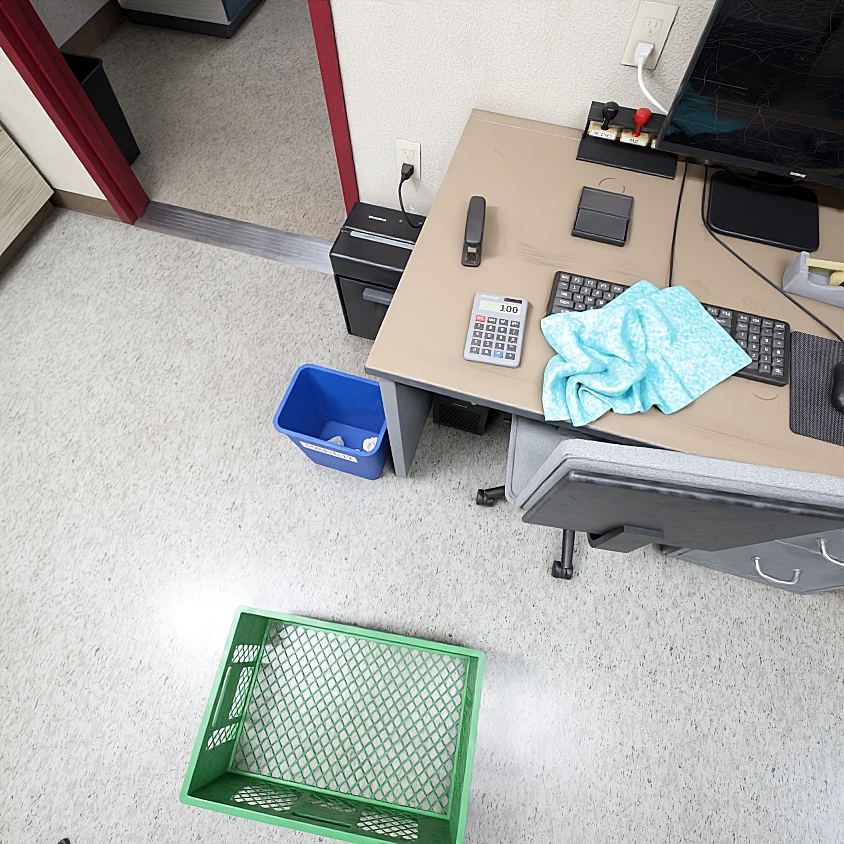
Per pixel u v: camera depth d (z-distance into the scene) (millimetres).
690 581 1452
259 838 1208
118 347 1797
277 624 1411
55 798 1241
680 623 1405
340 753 1282
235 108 2346
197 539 1511
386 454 1566
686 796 1237
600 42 996
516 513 1539
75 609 1429
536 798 1239
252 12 2686
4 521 1536
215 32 2573
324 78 1230
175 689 1344
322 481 1585
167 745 1290
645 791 1242
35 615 1422
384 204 1555
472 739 1088
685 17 917
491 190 1079
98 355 1784
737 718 1307
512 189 1080
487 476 1588
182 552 1495
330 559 1485
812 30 749
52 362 1773
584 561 1478
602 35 984
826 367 889
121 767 1269
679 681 1344
